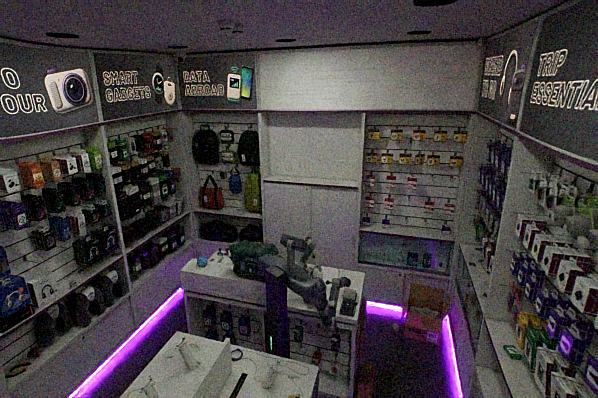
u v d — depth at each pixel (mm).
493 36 2708
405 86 3296
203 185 4543
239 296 2881
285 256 4307
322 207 3965
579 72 1474
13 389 2531
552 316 1632
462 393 2854
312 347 3066
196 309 3280
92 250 3083
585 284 1411
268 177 4185
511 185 2124
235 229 4597
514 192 2129
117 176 3367
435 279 3769
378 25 2165
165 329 3869
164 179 4066
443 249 3837
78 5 1326
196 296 3057
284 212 4128
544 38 1813
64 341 2902
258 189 4268
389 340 3615
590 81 1401
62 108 2697
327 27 2205
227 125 4278
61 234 2826
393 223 3939
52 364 2774
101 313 3230
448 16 1830
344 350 2961
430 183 3680
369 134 3643
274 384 1979
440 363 3300
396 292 3946
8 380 2575
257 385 1975
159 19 1711
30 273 2750
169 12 1542
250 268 2796
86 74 2885
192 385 1986
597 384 1379
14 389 2537
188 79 4039
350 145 3842
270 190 4105
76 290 3087
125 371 3312
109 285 3295
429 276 3755
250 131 4105
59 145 2915
